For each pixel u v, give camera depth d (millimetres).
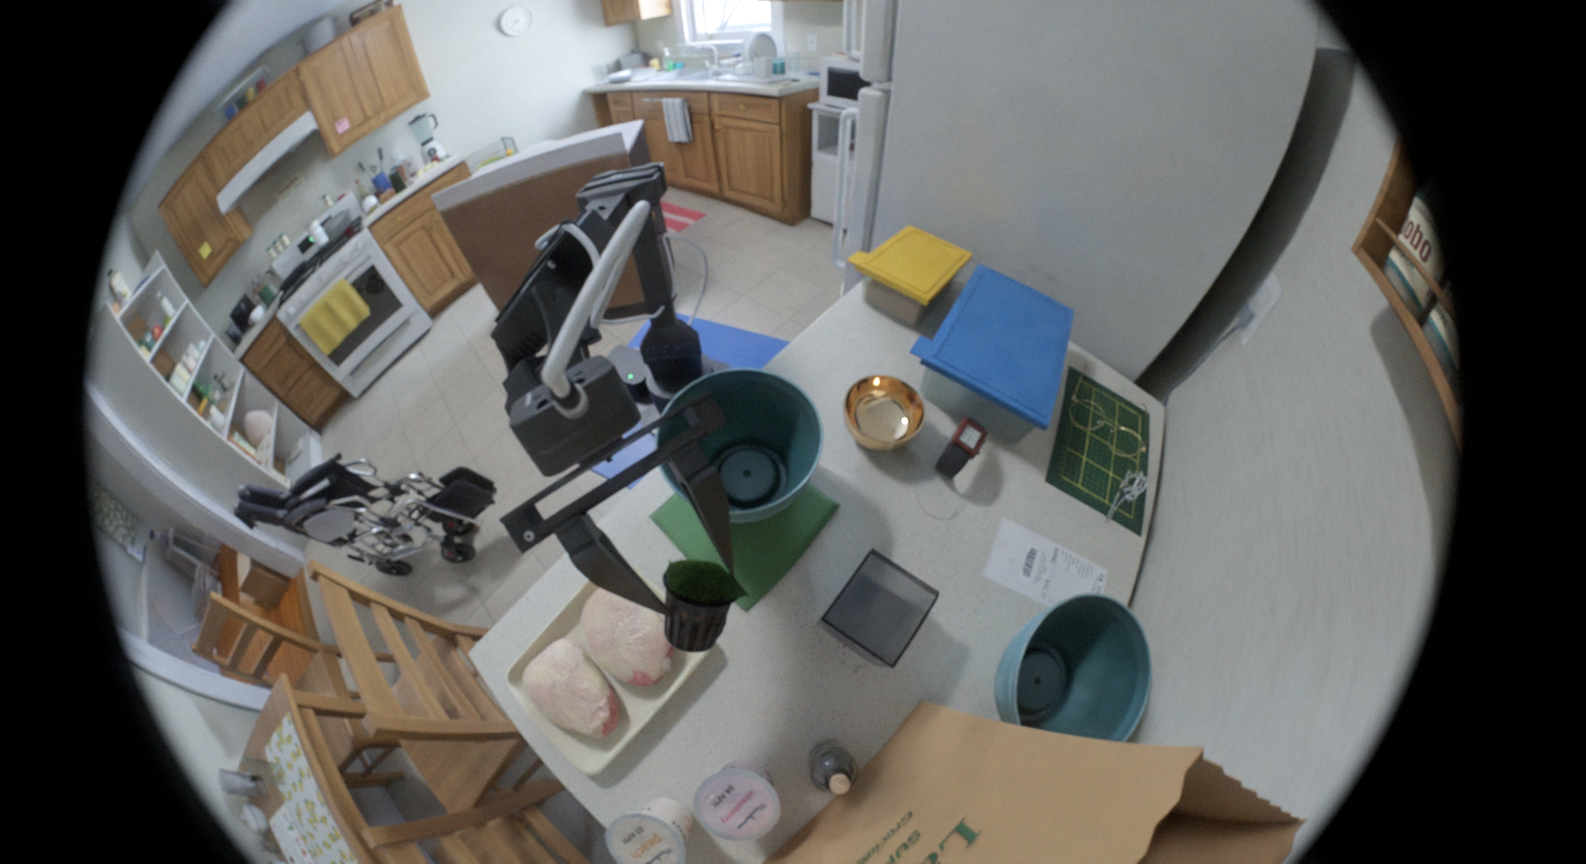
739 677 347
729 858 235
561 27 1856
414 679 443
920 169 617
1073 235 505
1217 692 145
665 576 254
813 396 532
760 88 1633
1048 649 333
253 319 968
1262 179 198
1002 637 349
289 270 1240
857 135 645
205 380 701
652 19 2134
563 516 208
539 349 231
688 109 2049
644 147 1552
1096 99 328
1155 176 339
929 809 154
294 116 685
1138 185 369
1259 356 278
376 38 810
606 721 294
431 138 1611
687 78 2050
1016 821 95
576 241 244
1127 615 255
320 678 560
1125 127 326
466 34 1381
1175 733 160
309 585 1102
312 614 1018
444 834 278
